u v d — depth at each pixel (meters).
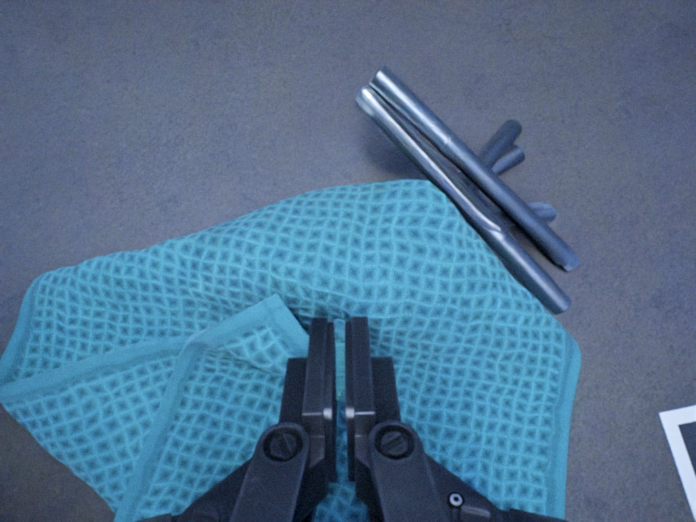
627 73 0.226
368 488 0.107
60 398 0.168
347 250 0.165
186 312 0.187
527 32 0.232
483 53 0.230
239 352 0.148
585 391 0.191
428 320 0.167
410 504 0.089
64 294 0.188
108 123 0.222
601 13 0.235
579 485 0.182
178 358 0.170
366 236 0.167
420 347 0.175
